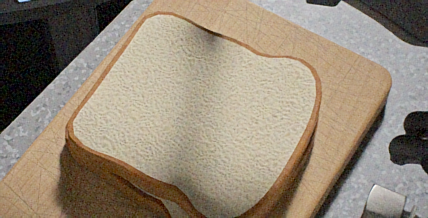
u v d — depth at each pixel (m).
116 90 0.470
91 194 0.466
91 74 0.508
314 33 0.519
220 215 0.429
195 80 0.472
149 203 0.450
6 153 0.501
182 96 0.466
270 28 0.522
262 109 0.461
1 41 1.106
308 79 0.471
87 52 0.538
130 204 0.462
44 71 1.170
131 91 0.469
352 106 0.491
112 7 1.720
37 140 0.485
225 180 0.439
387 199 0.450
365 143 0.499
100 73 0.507
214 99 0.465
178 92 0.468
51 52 1.135
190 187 0.438
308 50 0.512
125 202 0.463
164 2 0.534
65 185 0.469
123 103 0.465
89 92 0.469
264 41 0.517
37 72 1.170
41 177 0.472
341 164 0.473
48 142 0.484
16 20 0.764
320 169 0.471
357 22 0.545
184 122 0.458
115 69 0.477
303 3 0.554
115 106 0.464
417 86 0.519
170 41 0.486
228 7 0.531
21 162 0.477
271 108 0.461
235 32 0.521
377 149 0.497
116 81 0.473
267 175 0.440
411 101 0.513
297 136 0.452
